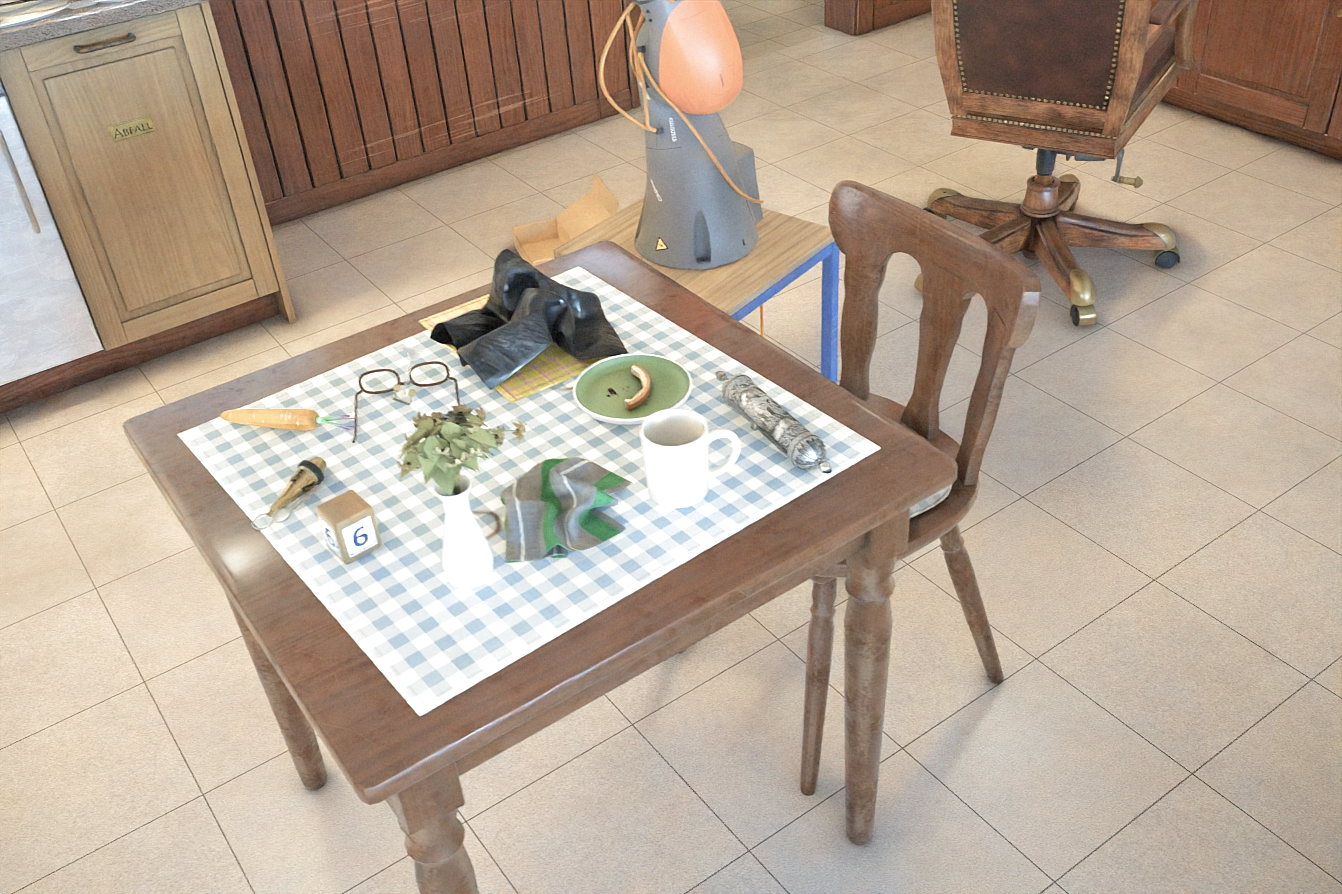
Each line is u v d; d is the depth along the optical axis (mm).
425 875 1417
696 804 2091
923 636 2366
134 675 2405
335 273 3649
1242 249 3454
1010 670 2286
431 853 1388
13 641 2499
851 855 1996
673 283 1963
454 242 3761
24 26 2716
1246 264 3388
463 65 4047
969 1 2881
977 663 2304
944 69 3055
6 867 2072
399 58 3910
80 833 2118
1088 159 3264
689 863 2002
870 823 1979
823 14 5201
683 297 1926
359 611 1412
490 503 1553
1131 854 1968
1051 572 2483
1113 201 3724
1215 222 3585
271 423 1689
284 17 3649
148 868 2054
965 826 2027
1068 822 2021
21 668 2438
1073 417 2886
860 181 3931
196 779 2195
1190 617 2365
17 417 3142
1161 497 2644
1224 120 4119
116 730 2296
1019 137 3108
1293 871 1928
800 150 4142
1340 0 3603
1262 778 2067
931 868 1969
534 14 4111
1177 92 4221
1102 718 2186
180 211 3117
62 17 2751
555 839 2053
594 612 1389
